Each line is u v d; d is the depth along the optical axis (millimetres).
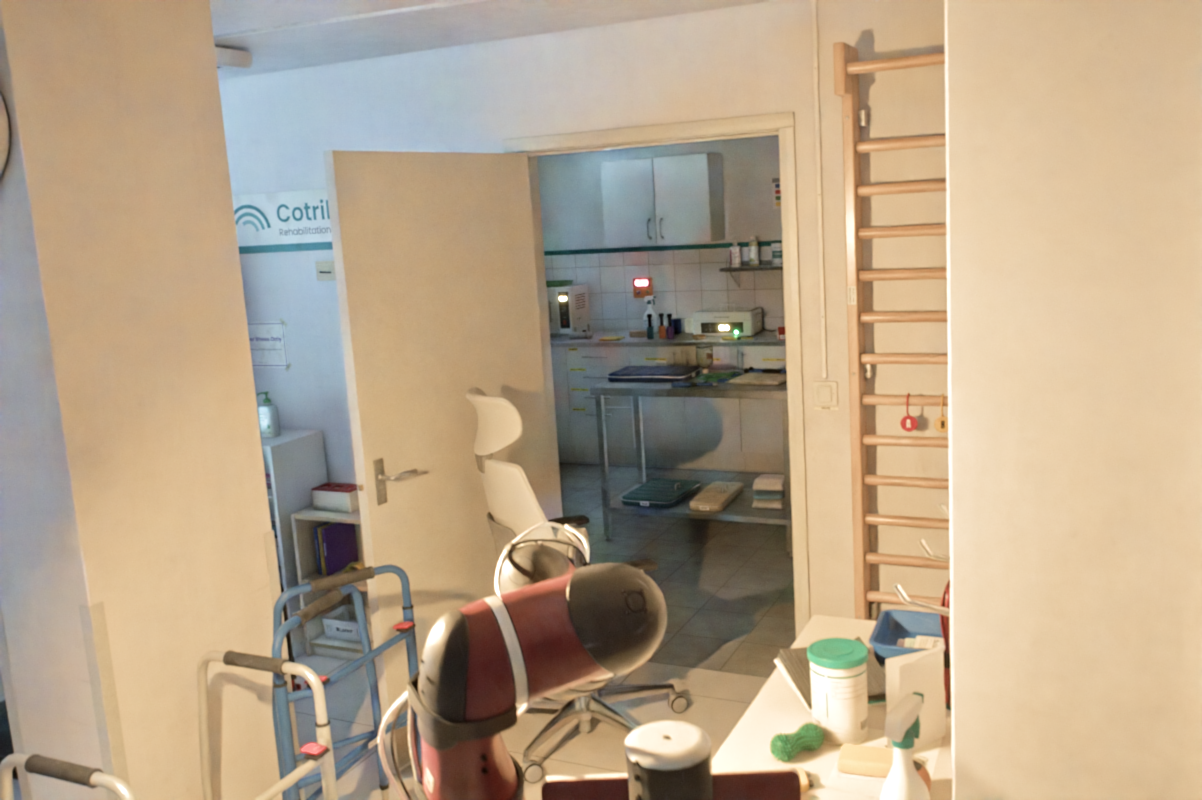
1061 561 1236
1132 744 1239
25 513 2524
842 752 1925
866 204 3620
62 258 2407
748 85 3719
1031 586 1255
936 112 3476
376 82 4358
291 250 4689
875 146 3471
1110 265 1161
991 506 1259
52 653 2573
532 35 4030
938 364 3520
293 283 4722
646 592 1014
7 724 3060
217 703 2843
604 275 8098
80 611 2498
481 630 969
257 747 2979
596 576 1017
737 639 4548
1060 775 1280
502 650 962
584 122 4003
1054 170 1168
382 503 3492
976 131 1194
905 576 3788
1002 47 1168
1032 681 1274
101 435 2506
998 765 1309
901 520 3651
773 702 2205
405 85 4303
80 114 2443
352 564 4558
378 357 3461
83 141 2451
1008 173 1188
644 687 3860
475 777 988
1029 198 1183
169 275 2678
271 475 4514
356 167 3349
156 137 2636
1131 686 1228
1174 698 1211
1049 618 1253
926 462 3687
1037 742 1284
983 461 1254
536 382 4218
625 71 3900
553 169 8132
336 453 4788
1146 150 1128
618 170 7574
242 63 3889
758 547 5729
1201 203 1115
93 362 2484
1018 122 1175
